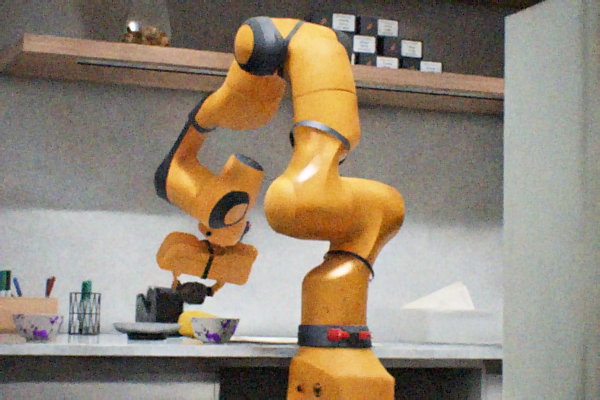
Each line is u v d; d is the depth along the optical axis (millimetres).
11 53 3157
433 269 3739
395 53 3469
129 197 3440
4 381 2336
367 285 2253
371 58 3445
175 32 3518
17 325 2518
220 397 3156
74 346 2367
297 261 3594
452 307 3277
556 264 822
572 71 815
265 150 3585
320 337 2201
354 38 3433
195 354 2446
